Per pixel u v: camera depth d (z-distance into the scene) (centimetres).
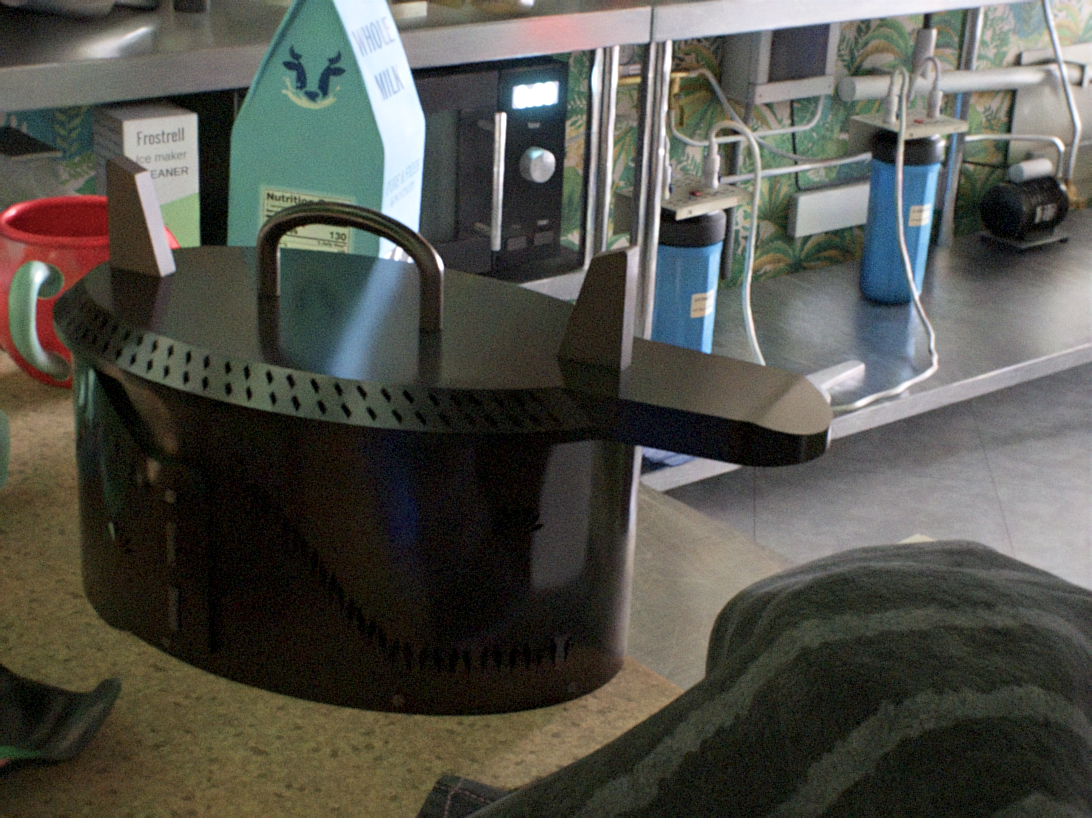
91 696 67.5
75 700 70.9
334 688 72.9
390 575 70.7
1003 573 64.2
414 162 98.0
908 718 45.9
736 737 48.7
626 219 280.8
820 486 309.3
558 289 241.1
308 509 70.4
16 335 95.3
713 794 48.9
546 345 73.5
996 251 375.7
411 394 68.6
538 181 234.4
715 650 64.0
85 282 78.2
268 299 77.2
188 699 73.2
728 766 48.8
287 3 222.2
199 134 217.4
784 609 50.0
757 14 245.6
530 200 237.4
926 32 350.4
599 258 70.2
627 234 330.0
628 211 280.6
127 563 75.9
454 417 68.2
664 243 277.0
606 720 73.2
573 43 227.3
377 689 72.6
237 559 72.5
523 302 78.4
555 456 69.8
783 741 47.8
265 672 73.7
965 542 67.2
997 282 356.0
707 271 278.8
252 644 73.5
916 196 332.0
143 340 72.8
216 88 198.4
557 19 224.6
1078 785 45.4
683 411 67.8
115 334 73.8
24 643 76.8
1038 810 43.8
